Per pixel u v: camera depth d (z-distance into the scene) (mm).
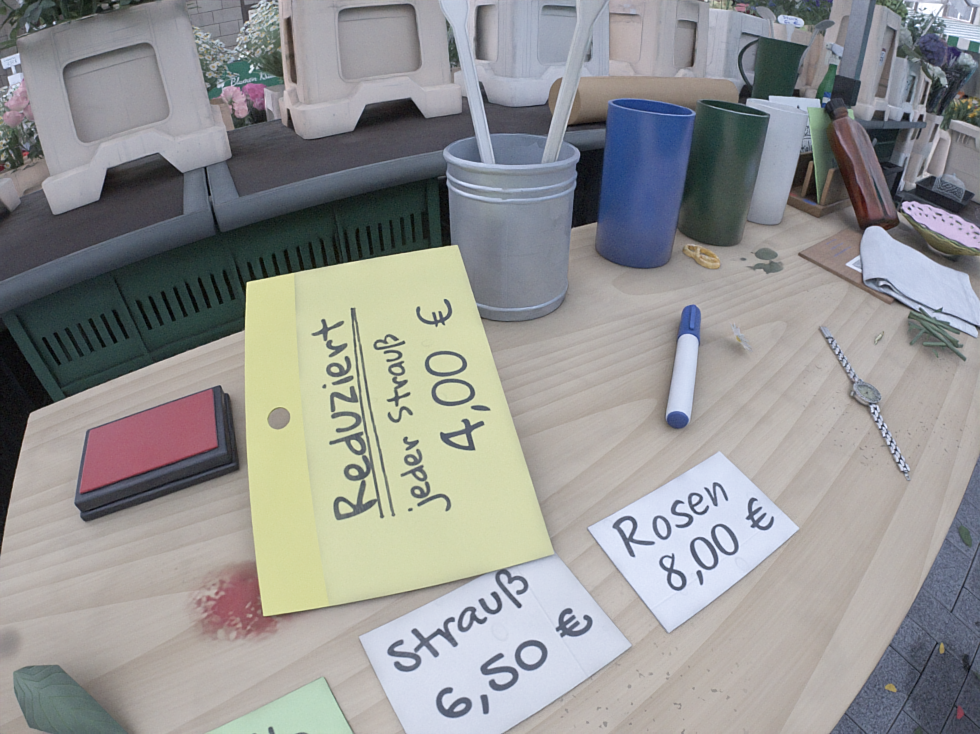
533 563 227
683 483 262
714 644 188
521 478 248
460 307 302
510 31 806
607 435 296
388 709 169
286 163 600
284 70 776
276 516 224
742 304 418
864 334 381
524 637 196
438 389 271
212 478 262
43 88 445
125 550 218
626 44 1051
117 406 310
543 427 302
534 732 162
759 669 175
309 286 301
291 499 230
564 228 363
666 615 201
